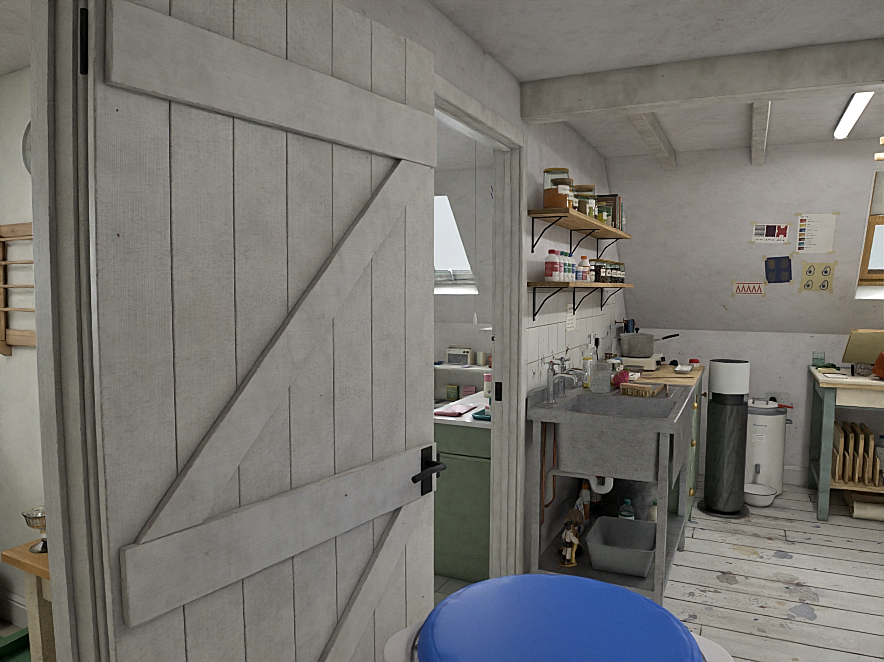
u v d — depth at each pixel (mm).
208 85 960
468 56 2066
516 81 2487
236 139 1030
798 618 2611
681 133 3337
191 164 962
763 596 2818
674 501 3380
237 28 1019
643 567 2585
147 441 919
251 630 1092
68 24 857
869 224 3829
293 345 1132
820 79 2064
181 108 943
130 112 876
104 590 910
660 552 2457
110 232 861
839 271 3958
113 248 866
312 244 1183
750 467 4187
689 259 4298
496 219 2596
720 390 3818
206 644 1014
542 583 1325
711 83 2217
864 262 4016
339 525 1247
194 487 971
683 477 3297
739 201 3875
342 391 1267
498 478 2658
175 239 946
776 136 3354
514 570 2651
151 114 903
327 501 1217
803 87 2089
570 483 3459
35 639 1558
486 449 2904
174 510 943
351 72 1250
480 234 4788
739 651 2379
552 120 2553
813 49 2067
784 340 4444
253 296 1073
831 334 4308
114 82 838
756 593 2842
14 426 2444
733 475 3814
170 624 958
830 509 3923
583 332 3573
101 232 850
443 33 1896
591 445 2587
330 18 1194
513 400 2608
